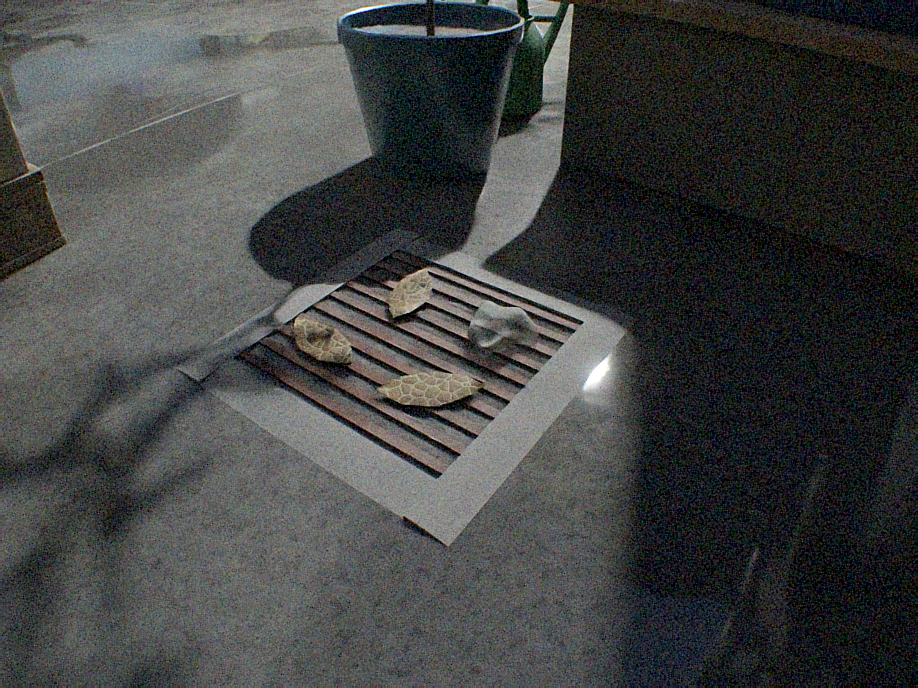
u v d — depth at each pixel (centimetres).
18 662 42.5
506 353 72.9
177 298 81.1
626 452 62.0
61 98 156.2
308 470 59.3
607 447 62.4
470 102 99.3
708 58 91.7
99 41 213.7
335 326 76.9
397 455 61.1
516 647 46.3
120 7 276.2
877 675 43.5
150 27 228.5
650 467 60.5
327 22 221.1
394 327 76.9
